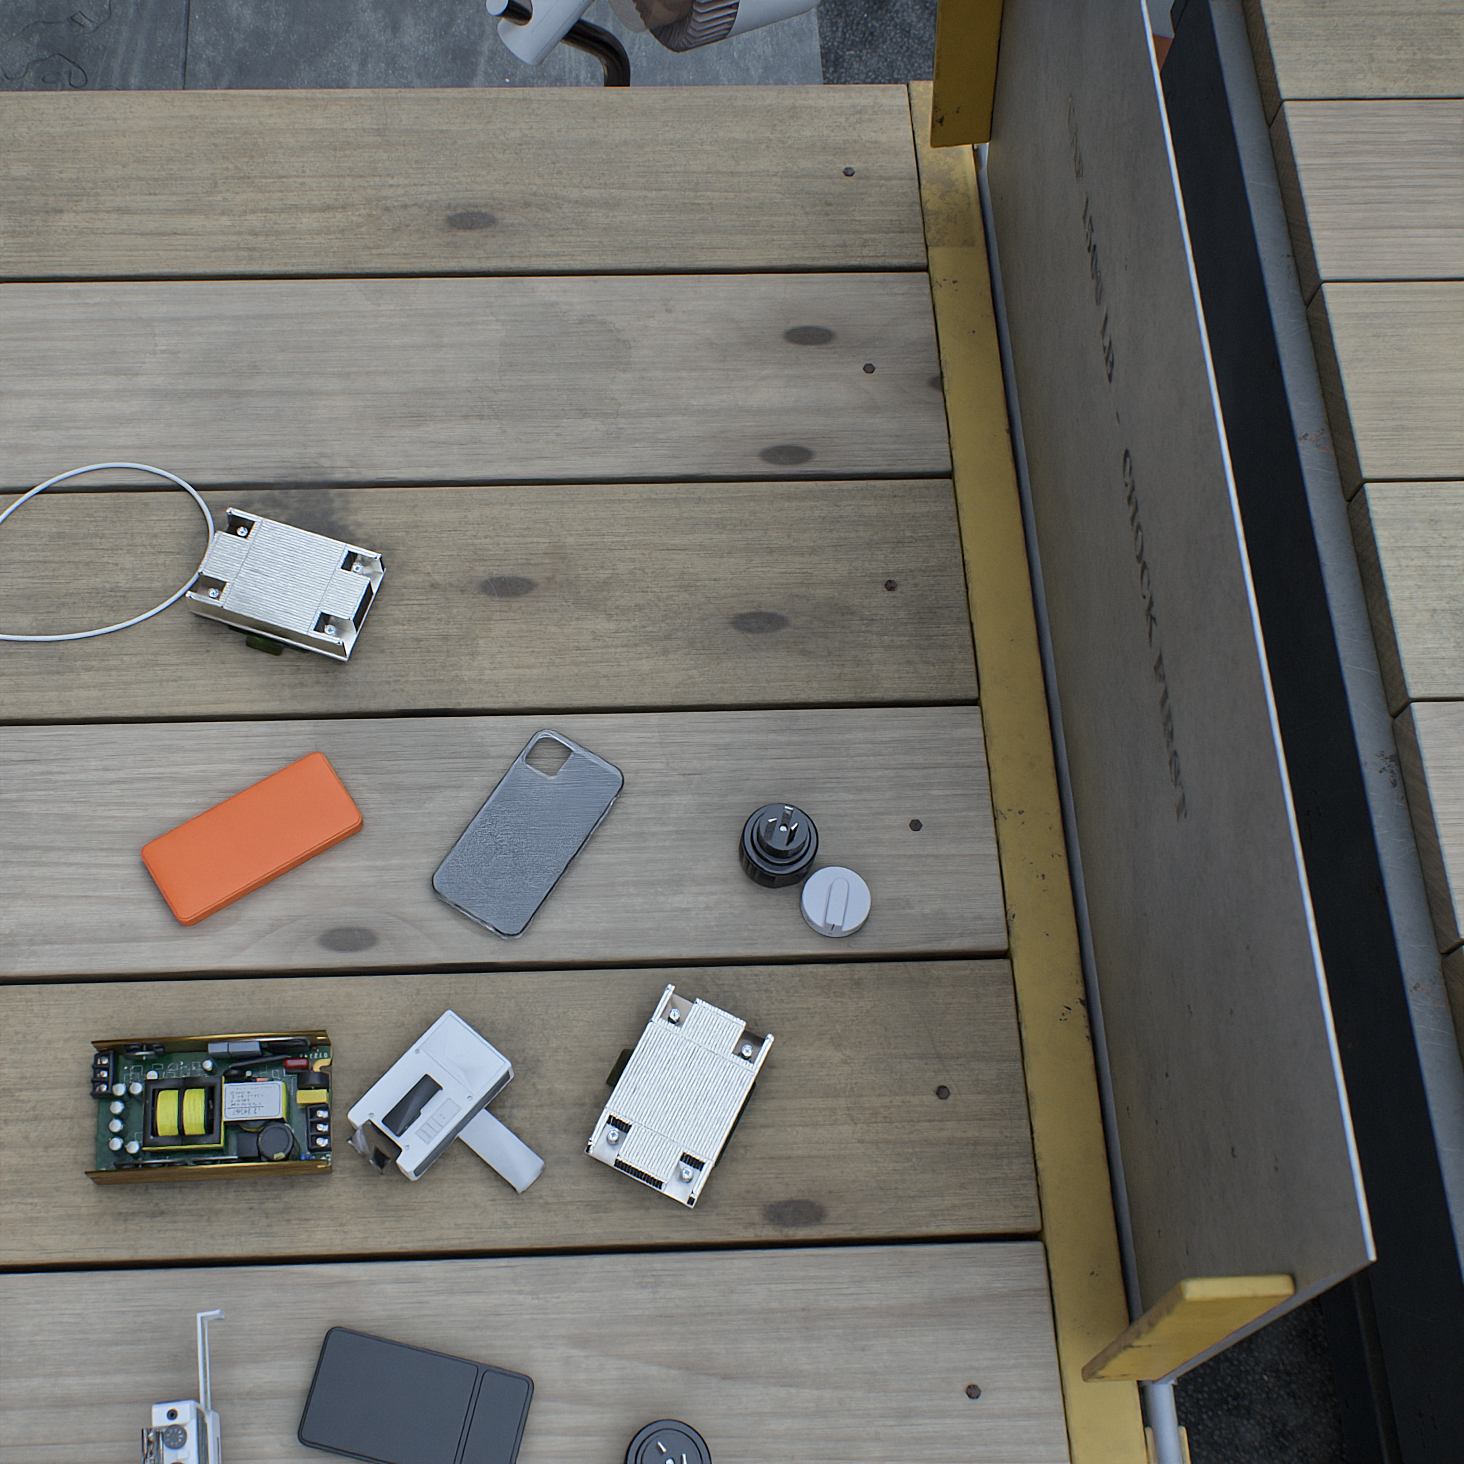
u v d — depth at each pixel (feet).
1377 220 5.428
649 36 9.333
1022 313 4.932
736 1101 4.308
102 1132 4.321
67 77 9.137
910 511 5.028
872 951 4.564
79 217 5.308
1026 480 5.049
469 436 5.074
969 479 5.065
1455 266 5.374
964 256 5.340
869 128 5.504
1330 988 5.146
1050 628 4.860
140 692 4.768
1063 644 4.658
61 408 5.072
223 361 5.142
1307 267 5.434
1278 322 5.444
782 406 5.137
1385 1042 4.816
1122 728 3.931
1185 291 3.149
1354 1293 5.520
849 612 4.909
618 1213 4.311
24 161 5.376
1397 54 5.667
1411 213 5.440
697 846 4.650
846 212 5.388
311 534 4.824
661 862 4.631
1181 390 3.183
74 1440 4.097
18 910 4.540
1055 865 4.656
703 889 4.608
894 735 4.777
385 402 5.107
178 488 5.023
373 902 4.573
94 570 4.895
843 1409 4.165
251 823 4.587
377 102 5.490
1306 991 2.715
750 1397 4.169
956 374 5.190
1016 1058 4.473
